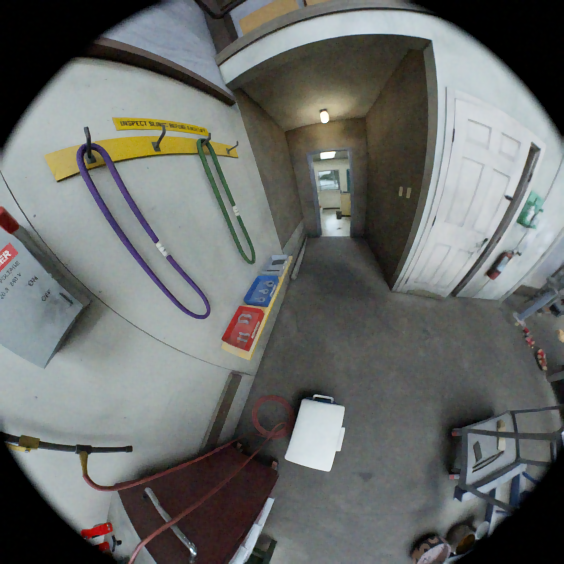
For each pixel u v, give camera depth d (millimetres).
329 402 625
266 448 529
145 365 245
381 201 1244
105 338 131
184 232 403
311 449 368
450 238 487
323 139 1147
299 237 2277
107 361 120
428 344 710
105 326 137
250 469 299
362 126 740
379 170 991
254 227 920
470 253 398
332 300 1471
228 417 620
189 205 387
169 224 328
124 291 204
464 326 561
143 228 235
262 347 1175
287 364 1070
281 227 1453
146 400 201
